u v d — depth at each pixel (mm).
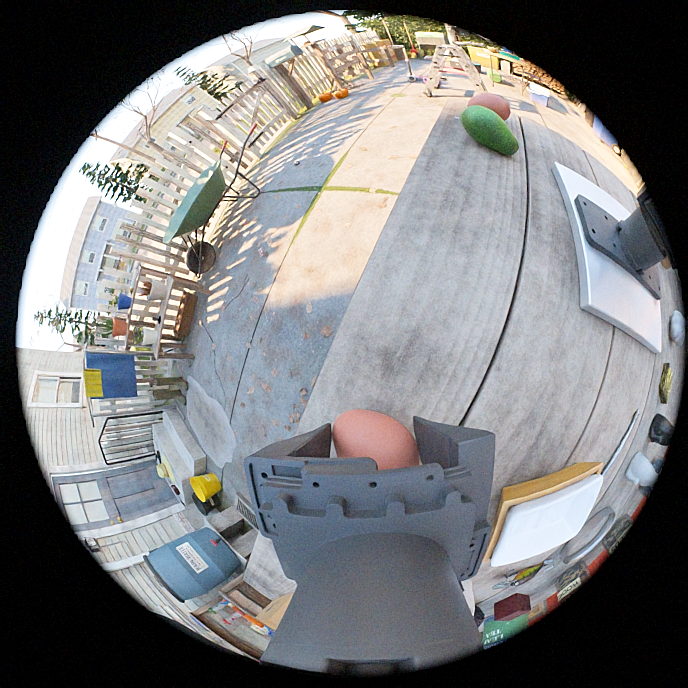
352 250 1075
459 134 147
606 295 77
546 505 68
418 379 164
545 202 113
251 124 1184
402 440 125
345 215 1109
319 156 1254
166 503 1184
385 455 116
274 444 93
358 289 189
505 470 126
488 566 102
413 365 166
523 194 124
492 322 143
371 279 184
